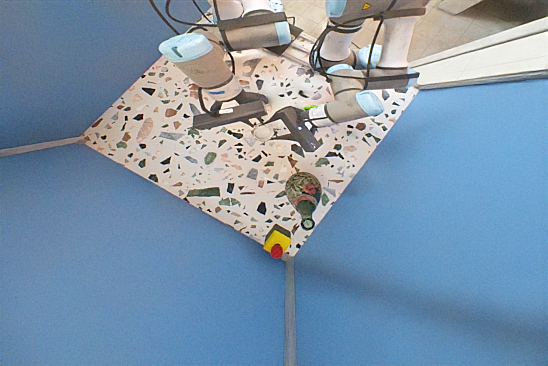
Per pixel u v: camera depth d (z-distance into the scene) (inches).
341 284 15.47
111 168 24.05
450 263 10.80
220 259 19.34
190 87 27.27
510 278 8.69
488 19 61.58
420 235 13.17
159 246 17.76
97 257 14.80
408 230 14.10
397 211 16.00
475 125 15.71
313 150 12.87
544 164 10.50
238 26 10.80
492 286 8.96
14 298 11.14
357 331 12.19
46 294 11.85
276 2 19.54
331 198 24.68
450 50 35.12
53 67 17.63
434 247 11.98
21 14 13.64
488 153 13.31
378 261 14.30
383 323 11.37
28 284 11.89
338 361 11.88
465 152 14.76
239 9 18.60
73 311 11.71
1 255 12.53
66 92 20.28
